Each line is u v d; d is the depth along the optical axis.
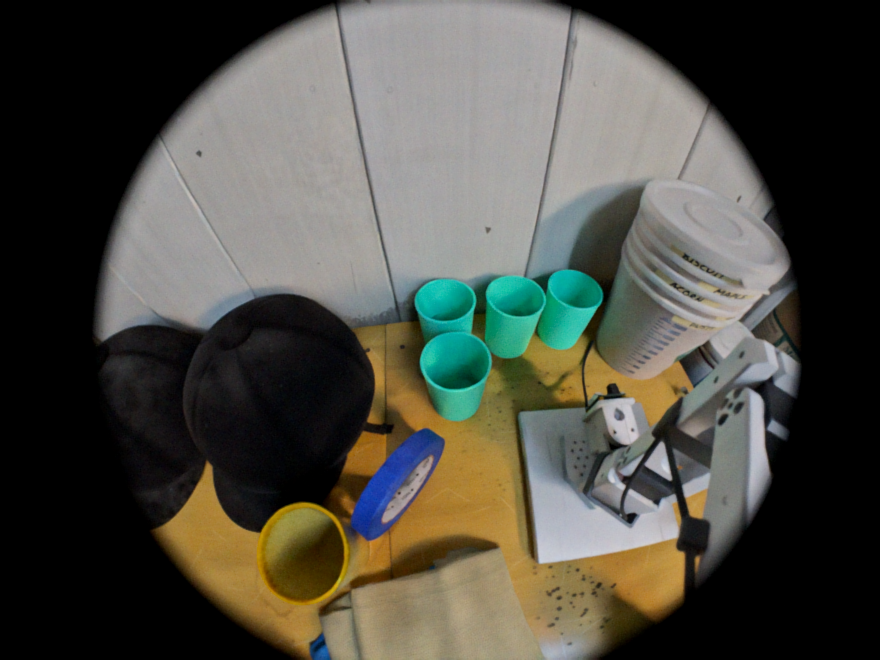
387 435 0.360
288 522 0.224
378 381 0.407
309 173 0.267
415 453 0.236
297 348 0.261
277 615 0.232
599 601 0.237
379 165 0.273
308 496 0.295
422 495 0.316
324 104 0.217
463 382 0.399
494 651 0.204
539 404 0.379
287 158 0.250
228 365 0.227
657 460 0.165
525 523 0.293
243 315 0.249
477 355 0.343
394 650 0.206
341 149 0.254
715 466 0.090
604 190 0.319
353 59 0.191
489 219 0.341
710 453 0.133
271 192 0.275
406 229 0.340
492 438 0.354
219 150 0.226
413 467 0.239
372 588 0.248
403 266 0.385
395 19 0.170
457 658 0.197
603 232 0.372
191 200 0.258
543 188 0.318
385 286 0.410
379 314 0.455
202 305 0.382
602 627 0.220
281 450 0.251
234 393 0.223
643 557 0.258
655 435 0.153
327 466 0.305
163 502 0.274
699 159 0.281
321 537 0.276
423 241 0.357
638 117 0.246
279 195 0.279
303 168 0.262
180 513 0.288
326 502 0.310
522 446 0.341
